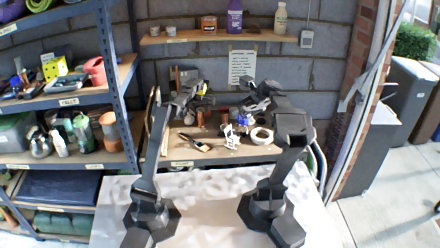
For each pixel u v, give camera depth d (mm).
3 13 637
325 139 1765
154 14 1151
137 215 766
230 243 792
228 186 995
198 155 1161
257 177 1033
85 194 1357
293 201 929
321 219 853
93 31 1154
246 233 823
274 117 593
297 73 1426
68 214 1491
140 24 1173
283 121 581
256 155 1165
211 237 810
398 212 1824
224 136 1269
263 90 774
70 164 1099
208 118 1398
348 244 1650
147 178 785
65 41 1156
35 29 1072
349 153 1537
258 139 1215
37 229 1585
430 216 1716
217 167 1702
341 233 1739
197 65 1348
